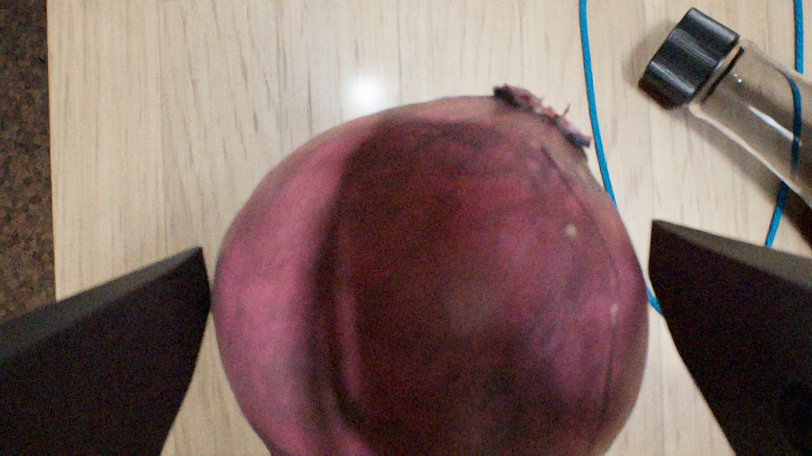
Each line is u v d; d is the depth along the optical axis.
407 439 0.081
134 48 0.229
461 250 0.080
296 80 0.226
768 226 0.219
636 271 0.095
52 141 0.230
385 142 0.091
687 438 0.220
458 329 0.078
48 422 0.068
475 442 0.081
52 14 0.230
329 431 0.084
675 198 0.220
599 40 0.222
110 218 0.229
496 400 0.080
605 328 0.087
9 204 0.991
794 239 0.219
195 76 0.228
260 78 0.227
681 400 0.220
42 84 0.990
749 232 0.219
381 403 0.080
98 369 0.076
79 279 0.229
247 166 0.227
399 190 0.084
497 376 0.079
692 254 0.089
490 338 0.079
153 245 0.228
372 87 0.225
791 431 0.071
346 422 0.082
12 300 0.989
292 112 0.226
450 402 0.079
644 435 0.220
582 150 0.113
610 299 0.088
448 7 0.224
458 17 0.224
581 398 0.086
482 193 0.084
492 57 0.223
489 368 0.079
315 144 0.098
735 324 0.080
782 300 0.071
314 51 0.226
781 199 0.217
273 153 0.226
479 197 0.084
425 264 0.079
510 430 0.082
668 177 0.221
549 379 0.082
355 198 0.085
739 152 0.220
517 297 0.080
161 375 0.090
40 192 0.989
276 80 0.226
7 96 0.992
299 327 0.082
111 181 0.229
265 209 0.091
